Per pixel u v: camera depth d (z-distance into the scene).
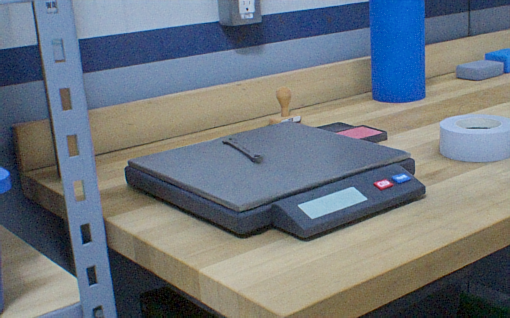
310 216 0.988
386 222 1.031
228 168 1.127
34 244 1.370
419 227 1.010
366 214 1.034
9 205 1.327
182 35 1.487
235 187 1.046
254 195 1.012
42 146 1.307
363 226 1.020
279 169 1.114
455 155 1.279
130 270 1.509
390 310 1.148
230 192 1.027
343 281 0.868
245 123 1.561
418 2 1.641
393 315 1.179
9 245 1.052
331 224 0.994
